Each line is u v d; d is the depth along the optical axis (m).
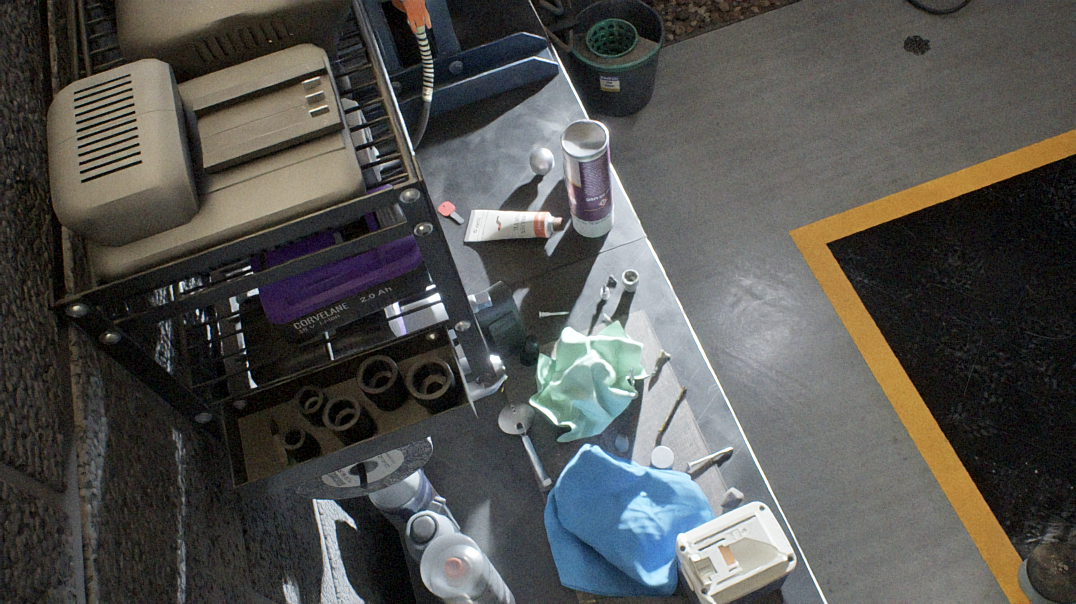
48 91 0.611
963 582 2.049
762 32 2.953
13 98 0.546
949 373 2.299
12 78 0.555
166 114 0.500
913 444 2.219
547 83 1.526
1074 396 2.230
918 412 2.258
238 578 0.630
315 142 0.523
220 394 0.746
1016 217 2.499
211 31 0.553
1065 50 2.767
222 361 0.773
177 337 0.678
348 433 0.614
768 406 2.313
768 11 2.995
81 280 0.547
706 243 2.578
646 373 1.236
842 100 2.775
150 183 0.478
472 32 1.608
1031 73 2.739
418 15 1.260
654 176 2.717
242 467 0.636
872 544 2.114
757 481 1.145
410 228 0.541
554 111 1.493
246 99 0.538
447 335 0.645
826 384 2.324
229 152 0.512
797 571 1.086
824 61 2.861
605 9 2.771
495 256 1.364
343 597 0.888
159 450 0.573
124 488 0.507
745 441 1.173
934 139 2.662
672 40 2.977
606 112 2.838
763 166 2.687
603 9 2.770
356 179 0.514
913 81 2.778
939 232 2.505
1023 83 2.724
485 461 1.203
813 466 2.222
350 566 0.959
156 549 0.520
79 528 0.454
